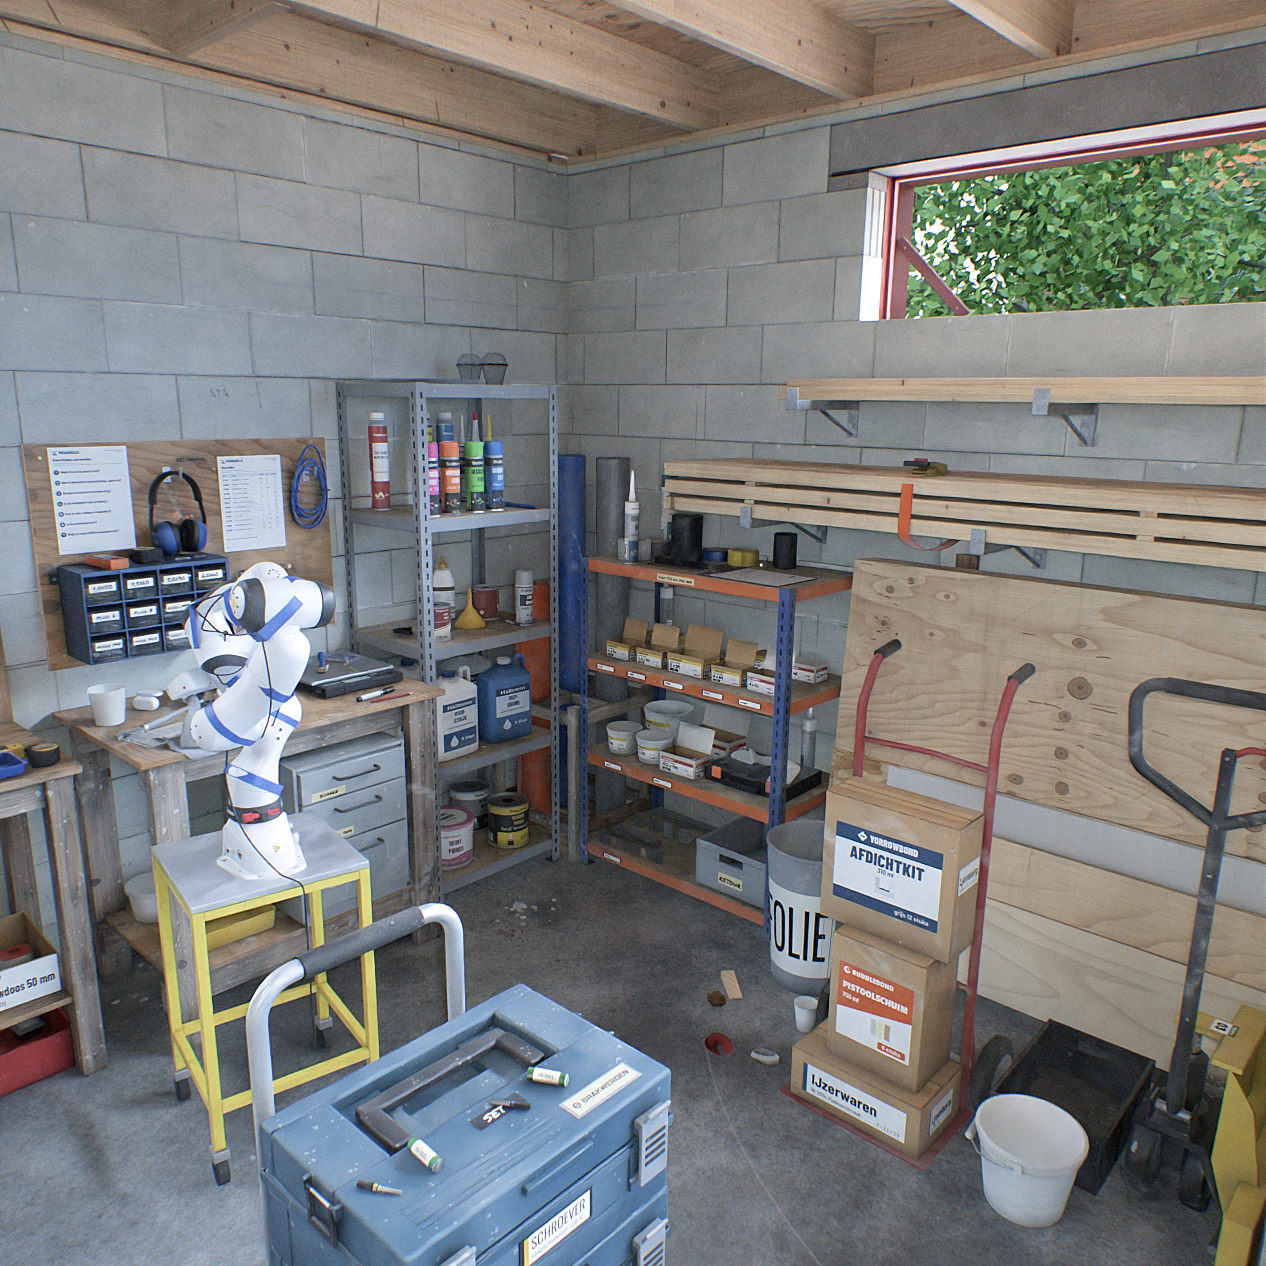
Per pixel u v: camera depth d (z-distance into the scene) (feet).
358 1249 3.417
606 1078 4.072
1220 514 7.532
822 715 11.907
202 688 8.382
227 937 9.576
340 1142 3.712
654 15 8.225
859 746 8.523
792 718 12.205
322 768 9.702
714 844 11.490
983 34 9.763
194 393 10.142
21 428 9.073
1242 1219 6.578
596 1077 4.084
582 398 13.671
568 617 13.727
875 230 10.700
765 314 11.532
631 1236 4.126
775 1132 8.248
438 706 11.418
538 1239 3.672
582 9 9.853
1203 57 8.325
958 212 26.752
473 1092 4.086
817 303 11.066
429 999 10.010
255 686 7.212
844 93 10.249
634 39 10.658
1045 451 9.690
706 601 12.803
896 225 10.916
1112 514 8.049
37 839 9.748
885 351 10.622
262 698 7.264
